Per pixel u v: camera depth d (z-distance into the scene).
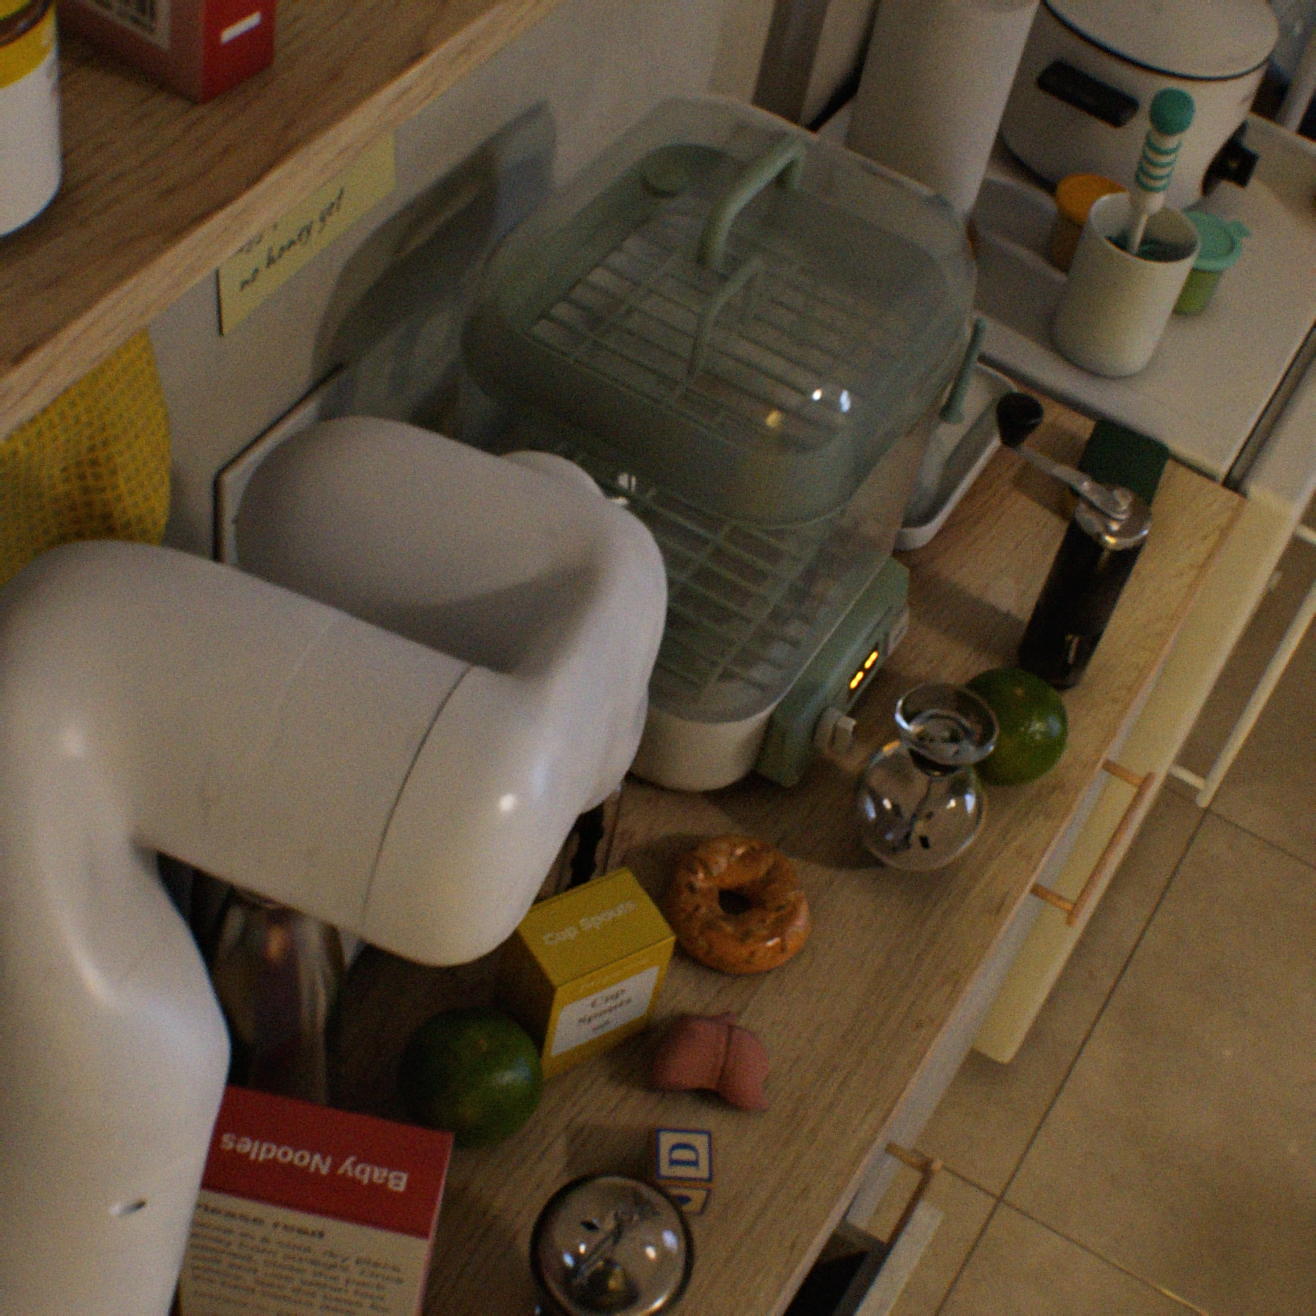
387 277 1.242
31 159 0.602
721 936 1.220
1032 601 1.469
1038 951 2.039
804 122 1.803
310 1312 1.000
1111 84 1.682
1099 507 1.321
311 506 0.688
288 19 0.713
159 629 0.596
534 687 0.613
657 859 1.281
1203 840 2.471
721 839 1.265
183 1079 0.600
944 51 1.528
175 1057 0.597
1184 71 1.655
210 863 0.609
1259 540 1.613
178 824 0.600
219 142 0.664
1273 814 2.514
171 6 0.655
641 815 1.300
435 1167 0.948
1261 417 1.673
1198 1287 2.094
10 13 0.561
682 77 1.500
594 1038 1.165
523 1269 1.098
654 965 1.140
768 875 1.254
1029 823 1.342
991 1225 2.107
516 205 1.355
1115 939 2.360
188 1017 0.604
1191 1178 2.175
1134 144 1.711
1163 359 1.666
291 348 1.178
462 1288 1.086
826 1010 1.230
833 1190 1.155
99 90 0.673
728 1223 1.133
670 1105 1.175
